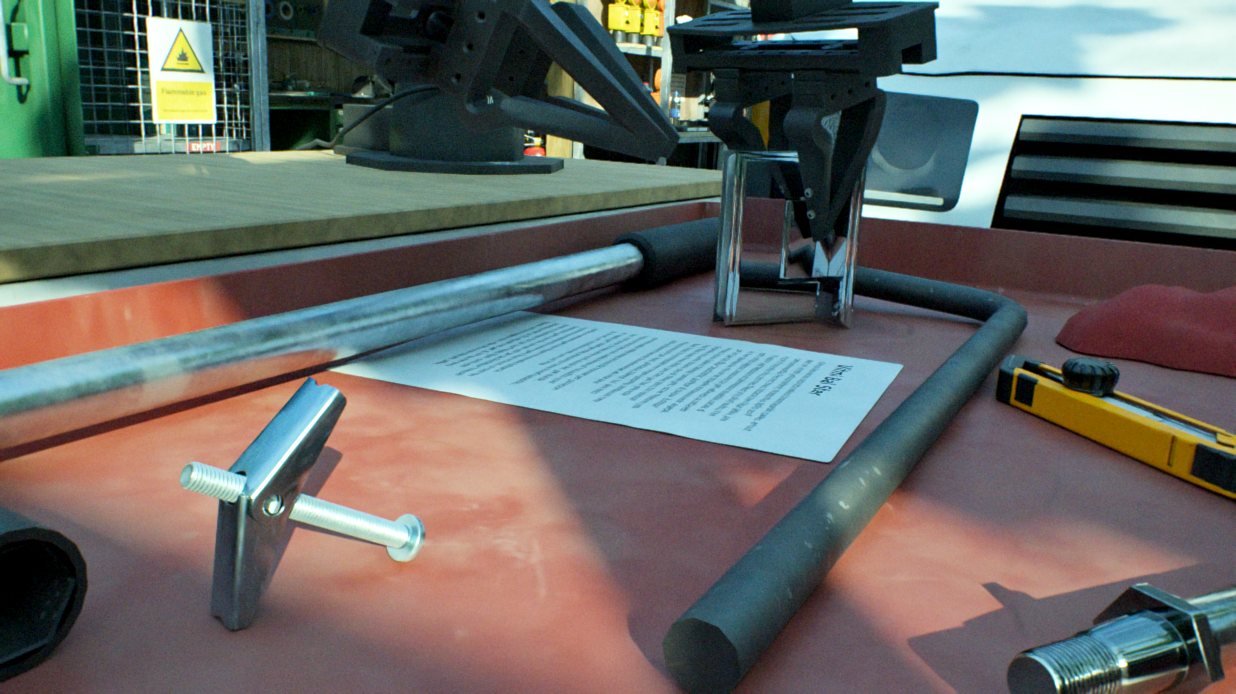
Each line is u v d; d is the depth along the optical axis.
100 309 0.347
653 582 0.246
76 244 0.468
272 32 6.742
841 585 0.249
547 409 0.376
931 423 0.334
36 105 2.340
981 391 0.428
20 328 0.324
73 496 0.282
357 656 0.209
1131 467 0.342
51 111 2.334
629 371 0.433
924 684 0.208
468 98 0.381
